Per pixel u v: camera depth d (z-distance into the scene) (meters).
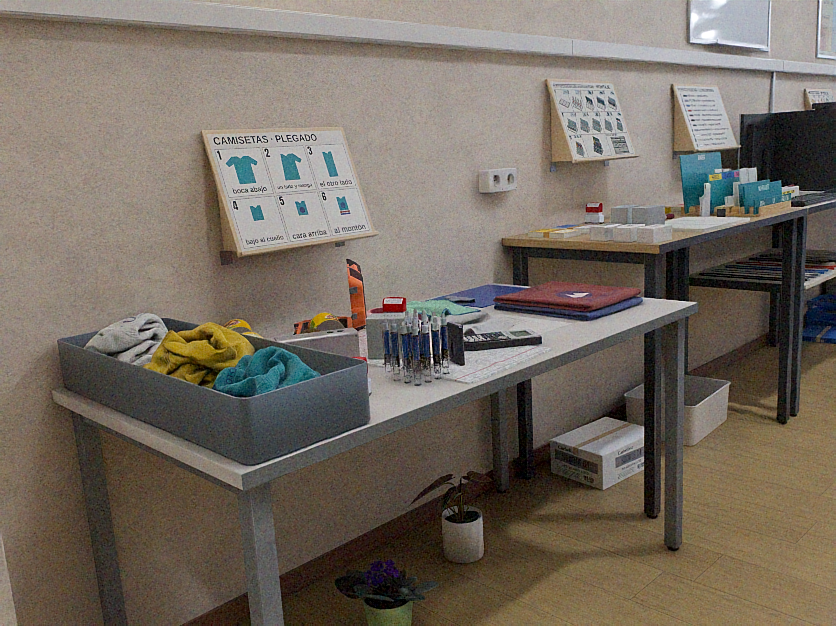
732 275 3.615
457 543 2.338
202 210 1.923
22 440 1.679
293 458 1.250
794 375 3.351
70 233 1.705
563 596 2.147
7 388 1.646
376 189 2.316
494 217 2.712
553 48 2.784
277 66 2.032
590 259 2.544
